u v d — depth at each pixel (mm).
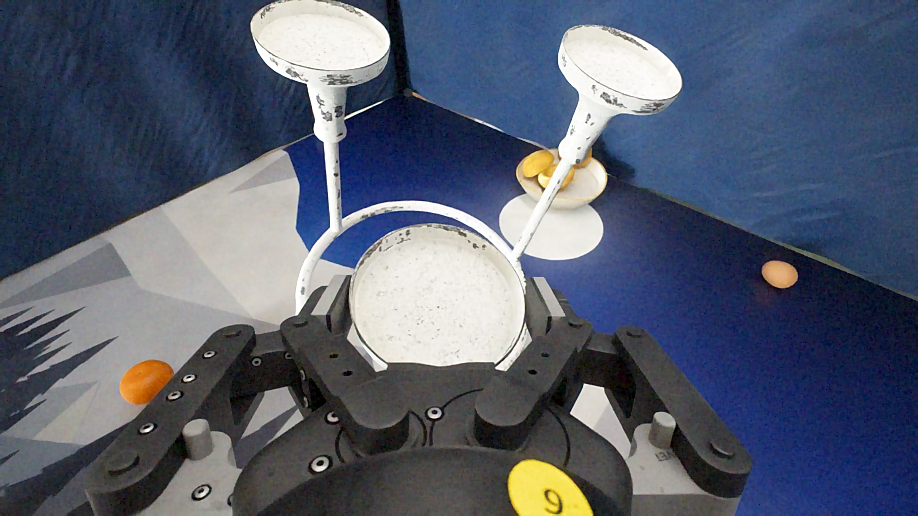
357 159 1007
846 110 619
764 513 479
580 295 706
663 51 734
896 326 656
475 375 114
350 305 163
